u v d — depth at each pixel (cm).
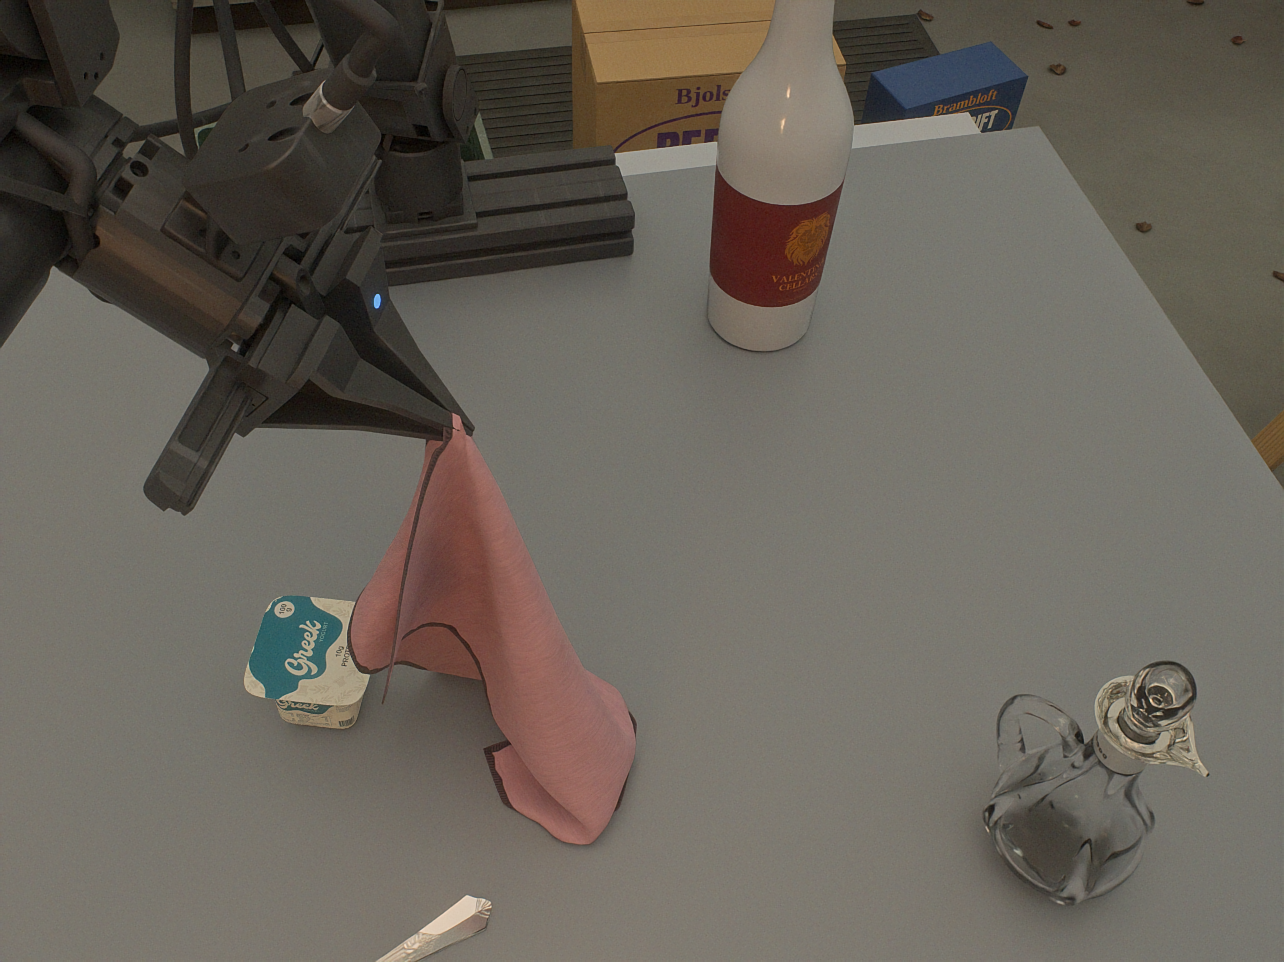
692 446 82.4
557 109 244.0
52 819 65.4
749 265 81.3
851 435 83.5
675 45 165.7
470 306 89.4
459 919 63.0
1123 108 253.0
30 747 67.8
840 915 64.0
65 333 86.3
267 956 61.6
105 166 41.1
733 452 82.2
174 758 67.7
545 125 241.2
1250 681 73.3
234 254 43.1
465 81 80.6
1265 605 76.5
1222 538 79.5
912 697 71.7
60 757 67.5
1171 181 239.5
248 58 251.7
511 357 86.5
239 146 38.2
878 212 97.3
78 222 39.8
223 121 39.9
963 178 100.3
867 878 65.2
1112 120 250.5
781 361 87.3
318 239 46.6
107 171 42.2
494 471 80.5
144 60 249.9
